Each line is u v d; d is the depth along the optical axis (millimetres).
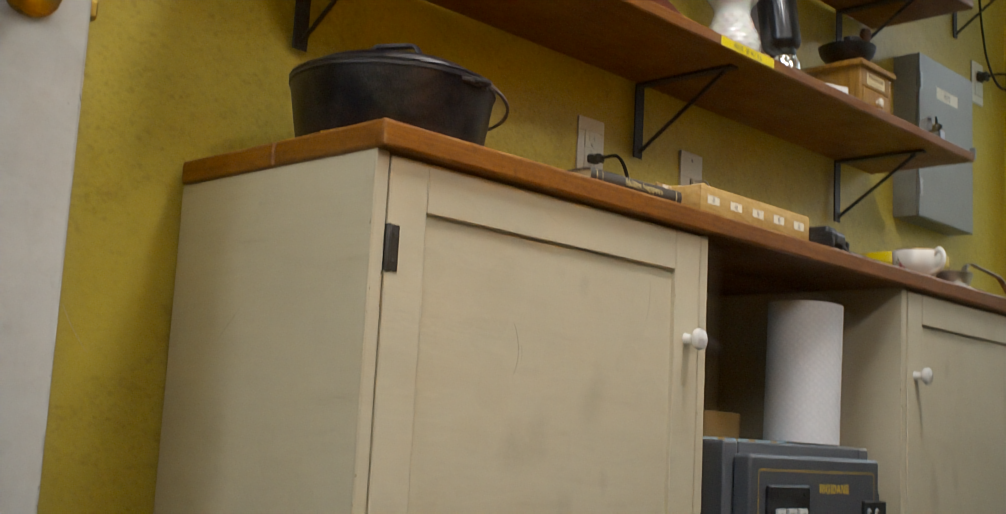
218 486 1427
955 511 2258
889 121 2452
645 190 1637
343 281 1321
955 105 3130
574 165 2153
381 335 1299
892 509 2107
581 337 1541
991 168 3435
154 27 1577
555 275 1513
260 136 1683
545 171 1480
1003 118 3519
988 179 3415
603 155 2153
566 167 2137
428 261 1364
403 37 1884
